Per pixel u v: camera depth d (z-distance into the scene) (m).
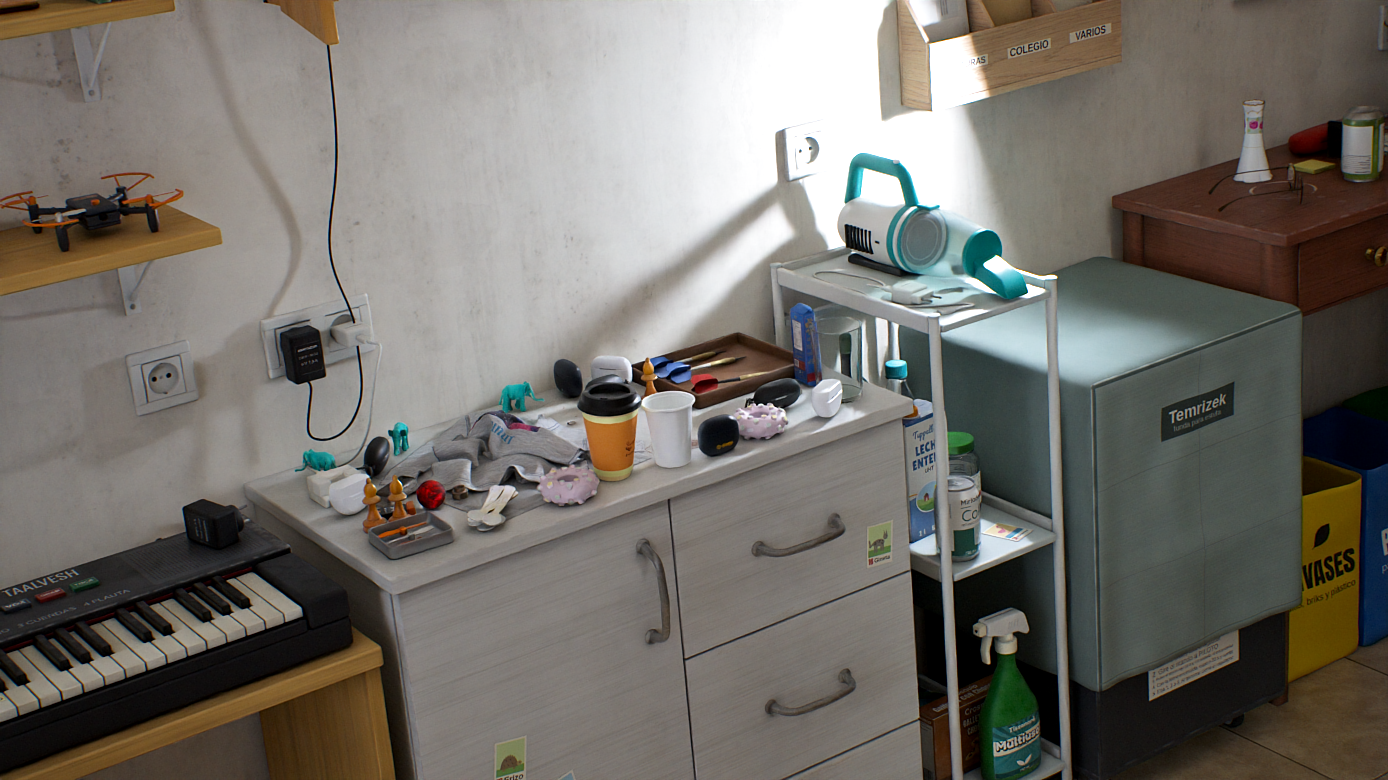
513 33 2.949
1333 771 3.498
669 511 2.780
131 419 2.765
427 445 2.935
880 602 3.032
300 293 2.858
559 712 2.750
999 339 3.321
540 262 3.061
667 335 3.221
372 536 2.630
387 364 2.958
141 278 2.662
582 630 2.740
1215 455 3.331
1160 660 3.361
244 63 2.738
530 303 3.068
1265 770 3.515
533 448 2.818
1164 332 3.287
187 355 2.776
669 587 2.805
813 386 3.036
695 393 3.031
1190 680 3.449
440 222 2.953
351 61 2.821
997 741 3.282
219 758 2.957
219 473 2.853
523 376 3.091
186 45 2.690
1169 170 3.759
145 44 2.660
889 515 3.001
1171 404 3.248
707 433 2.799
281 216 2.816
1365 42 3.971
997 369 3.289
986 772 3.312
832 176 3.331
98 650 2.455
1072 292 3.542
